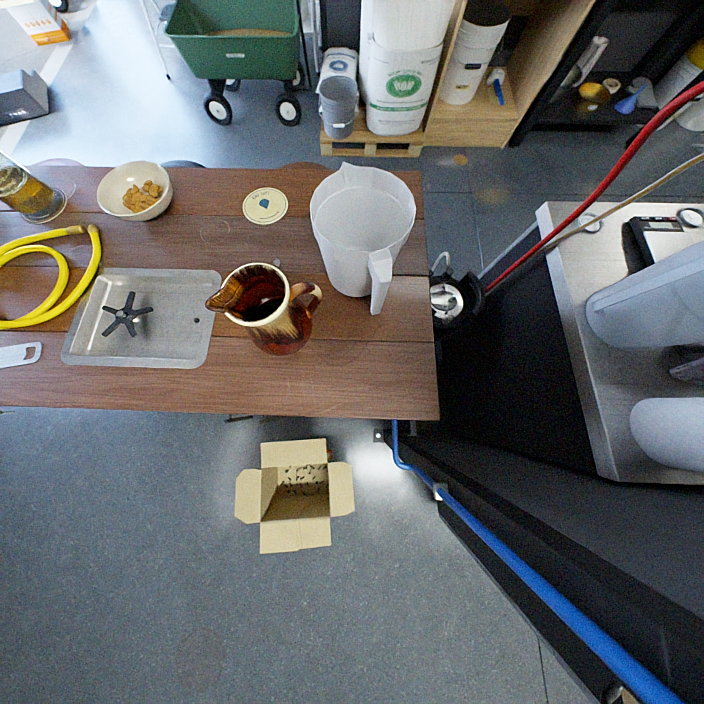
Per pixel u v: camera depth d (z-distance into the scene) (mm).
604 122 1614
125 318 457
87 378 421
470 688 976
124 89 2041
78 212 525
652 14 1516
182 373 422
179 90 2030
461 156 1788
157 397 411
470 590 1065
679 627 155
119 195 504
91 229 491
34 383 420
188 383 417
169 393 413
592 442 476
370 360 425
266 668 1000
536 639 1017
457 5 1218
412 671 993
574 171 1737
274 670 998
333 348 432
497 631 1025
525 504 347
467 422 985
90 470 1217
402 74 1347
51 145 1864
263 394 411
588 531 276
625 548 244
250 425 1270
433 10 1188
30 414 1297
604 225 583
